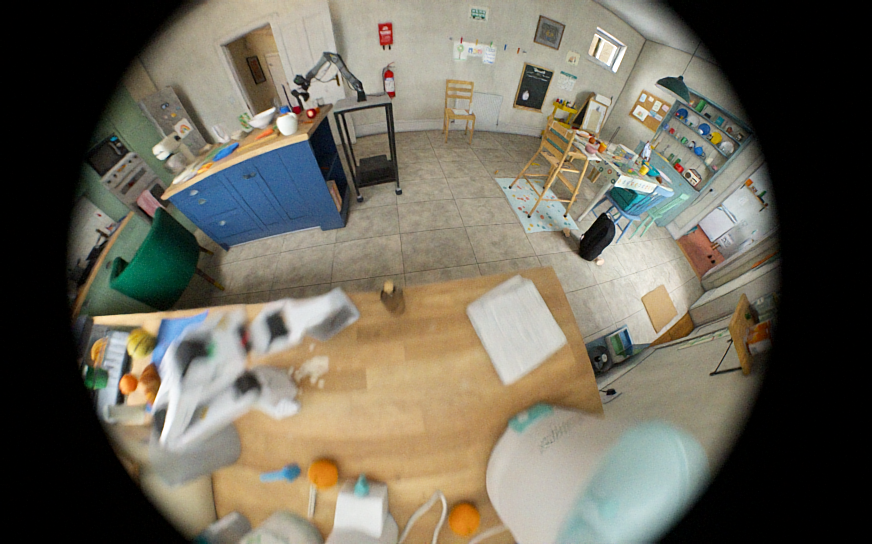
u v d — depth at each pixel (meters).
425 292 0.387
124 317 0.273
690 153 1.179
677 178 1.389
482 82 2.181
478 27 1.459
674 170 1.393
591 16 0.982
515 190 2.002
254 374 0.192
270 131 0.892
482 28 1.468
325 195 1.325
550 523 0.070
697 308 1.049
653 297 1.299
